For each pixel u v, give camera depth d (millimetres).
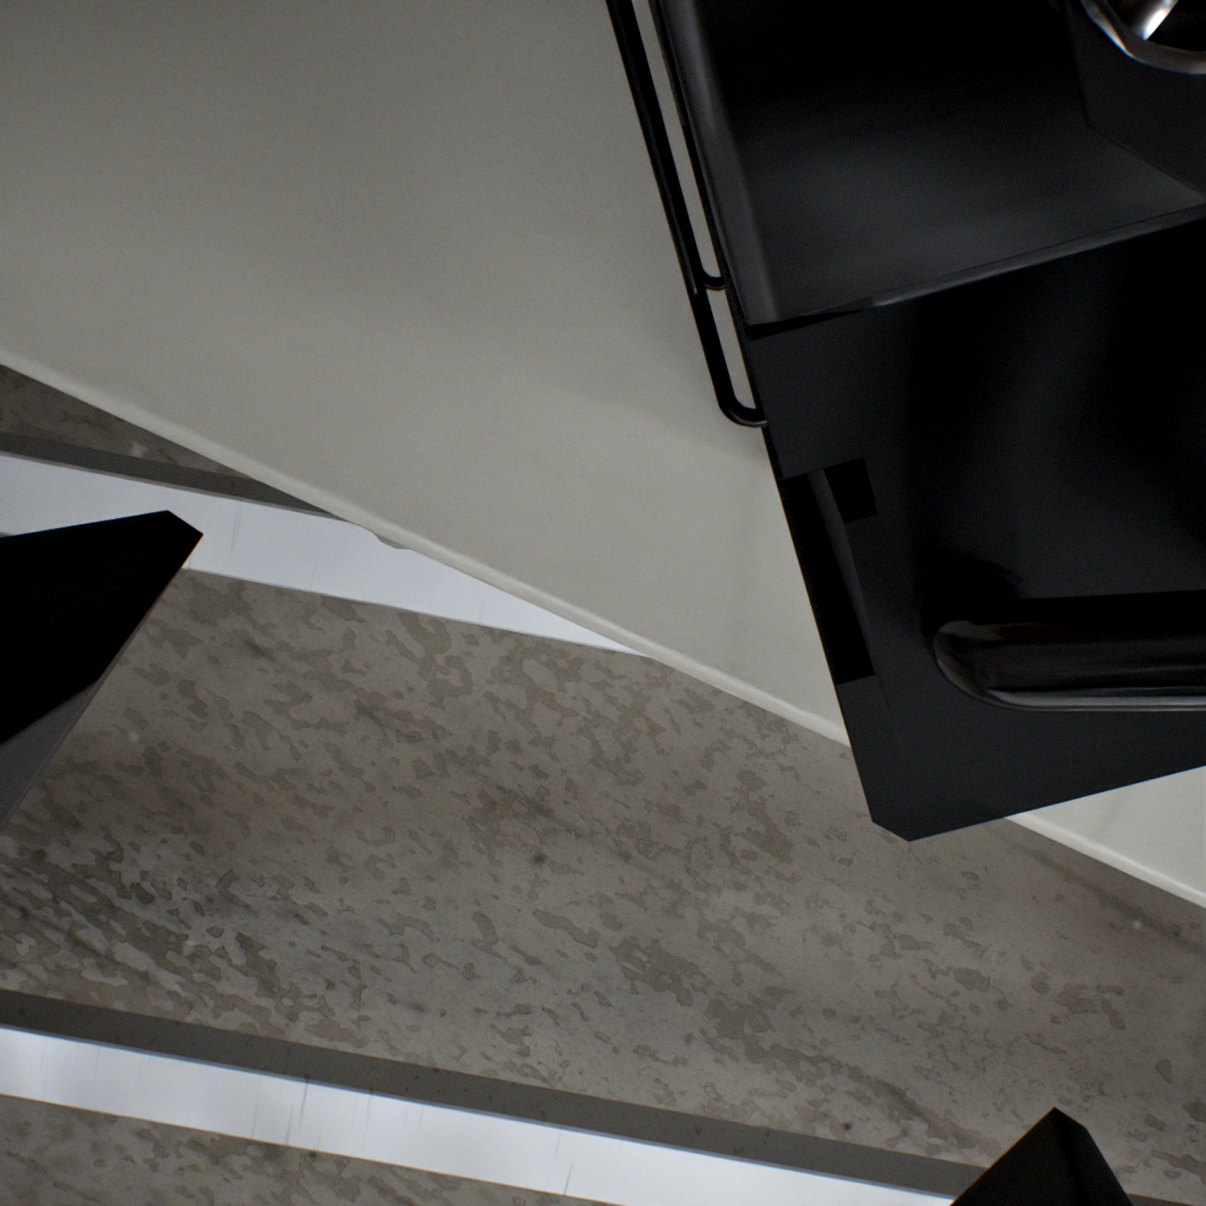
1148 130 93
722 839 1193
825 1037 1224
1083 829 269
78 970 1217
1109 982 1214
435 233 250
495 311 253
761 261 113
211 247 251
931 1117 1237
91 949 1213
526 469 258
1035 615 122
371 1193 1252
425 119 247
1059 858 1195
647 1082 1232
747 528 259
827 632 164
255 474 259
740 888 1201
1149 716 135
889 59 111
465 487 258
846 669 154
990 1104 1235
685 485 258
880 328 129
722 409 155
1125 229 115
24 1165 1249
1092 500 132
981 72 111
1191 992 1215
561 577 261
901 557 133
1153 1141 1240
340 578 1011
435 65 245
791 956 1211
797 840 1193
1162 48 91
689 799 1187
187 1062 1078
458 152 248
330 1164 1248
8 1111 1240
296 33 245
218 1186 1252
